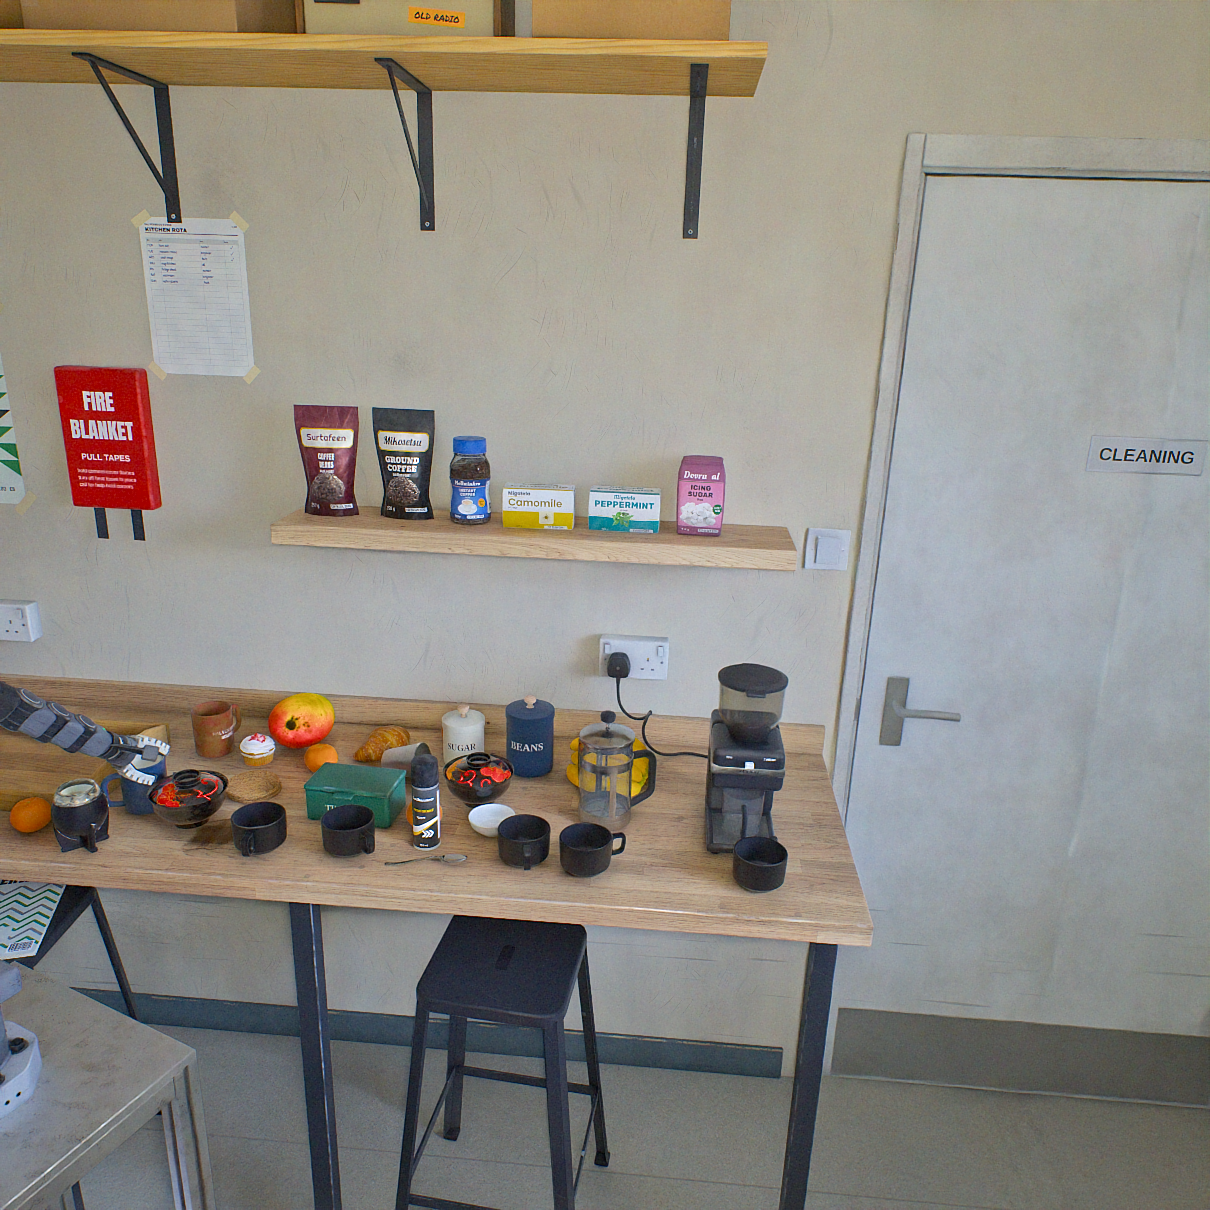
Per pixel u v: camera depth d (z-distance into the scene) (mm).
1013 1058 2304
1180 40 1633
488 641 2077
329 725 2012
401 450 1851
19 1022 1413
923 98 1691
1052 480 1878
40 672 2188
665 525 1918
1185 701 1996
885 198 1745
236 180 1825
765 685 1596
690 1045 2350
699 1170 2109
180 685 2162
